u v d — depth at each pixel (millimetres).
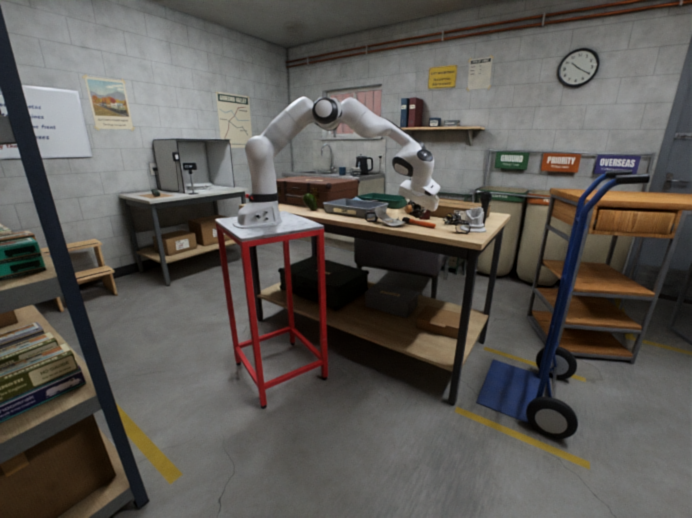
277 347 1969
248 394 1581
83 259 2719
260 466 1212
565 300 1216
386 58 3452
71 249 2425
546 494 1111
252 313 1323
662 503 1071
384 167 3818
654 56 2294
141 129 2914
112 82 2650
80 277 2393
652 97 2362
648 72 2336
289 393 1594
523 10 2664
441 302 2110
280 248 3920
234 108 3685
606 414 1461
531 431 1376
